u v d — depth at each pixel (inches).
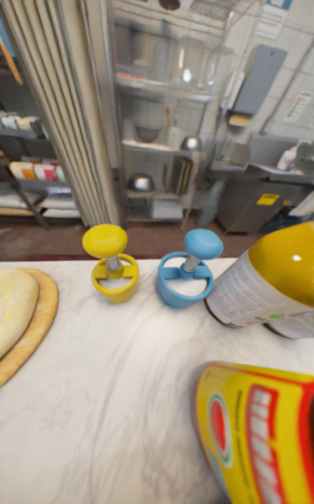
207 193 73.21
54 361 5.02
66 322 5.99
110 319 6.27
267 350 6.02
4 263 7.86
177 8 30.01
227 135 50.38
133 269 6.08
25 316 5.11
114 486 3.43
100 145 34.45
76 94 25.36
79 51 22.40
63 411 4.20
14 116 34.06
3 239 53.77
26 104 41.60
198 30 33.51
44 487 3.33
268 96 45.39
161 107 44.98
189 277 6.04
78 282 7.48
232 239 71.01
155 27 33.57
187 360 5.46
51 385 4.57
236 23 34.19
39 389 4.48
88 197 43.06
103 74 38.49
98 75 38.55
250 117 47.58
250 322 5.14
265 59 36.97
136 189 51.84
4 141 48.02
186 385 4.92
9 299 5.13
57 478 3.43
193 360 5.48
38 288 6.26
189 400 4.66
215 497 3.46
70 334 5.68
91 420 4.13
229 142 49.41
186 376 5.10
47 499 3.23
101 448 3.80
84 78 24.52
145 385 4.81
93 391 4.57
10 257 47.75
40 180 43.53
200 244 4.11
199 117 47.93
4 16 20.63
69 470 3.52
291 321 5.50
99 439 3.91
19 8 18.67
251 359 5.72
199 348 5.81
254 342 6.21
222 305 5.74
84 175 36.88
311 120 51.76
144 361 5.29
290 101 46.87
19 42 20.47
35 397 4.35
